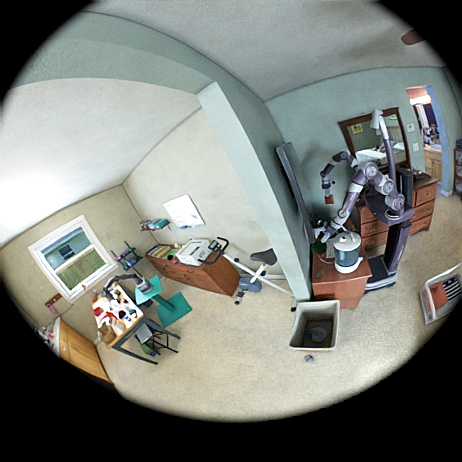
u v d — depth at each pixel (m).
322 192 1.740
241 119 0.537
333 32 0.296
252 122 0.670
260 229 1.442
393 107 0.822
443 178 0.693
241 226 1.527
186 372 0.464
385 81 0.702
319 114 1.352
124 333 0.578
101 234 1.793
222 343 0.890
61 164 0.562
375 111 0.479
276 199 0.588
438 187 0.904
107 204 2.057
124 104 0.564
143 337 0.722
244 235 1.569
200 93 0.508
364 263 0.651
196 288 2.019
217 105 0.509
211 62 0.510
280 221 0.621
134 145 1.207
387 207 0.594
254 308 1.320
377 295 0.683
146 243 2.519
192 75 0.367
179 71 0.316
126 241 2.172
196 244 1.785
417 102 0.913
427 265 0.436
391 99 0.785
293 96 1.376
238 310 1.359
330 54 0.571
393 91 0.709
